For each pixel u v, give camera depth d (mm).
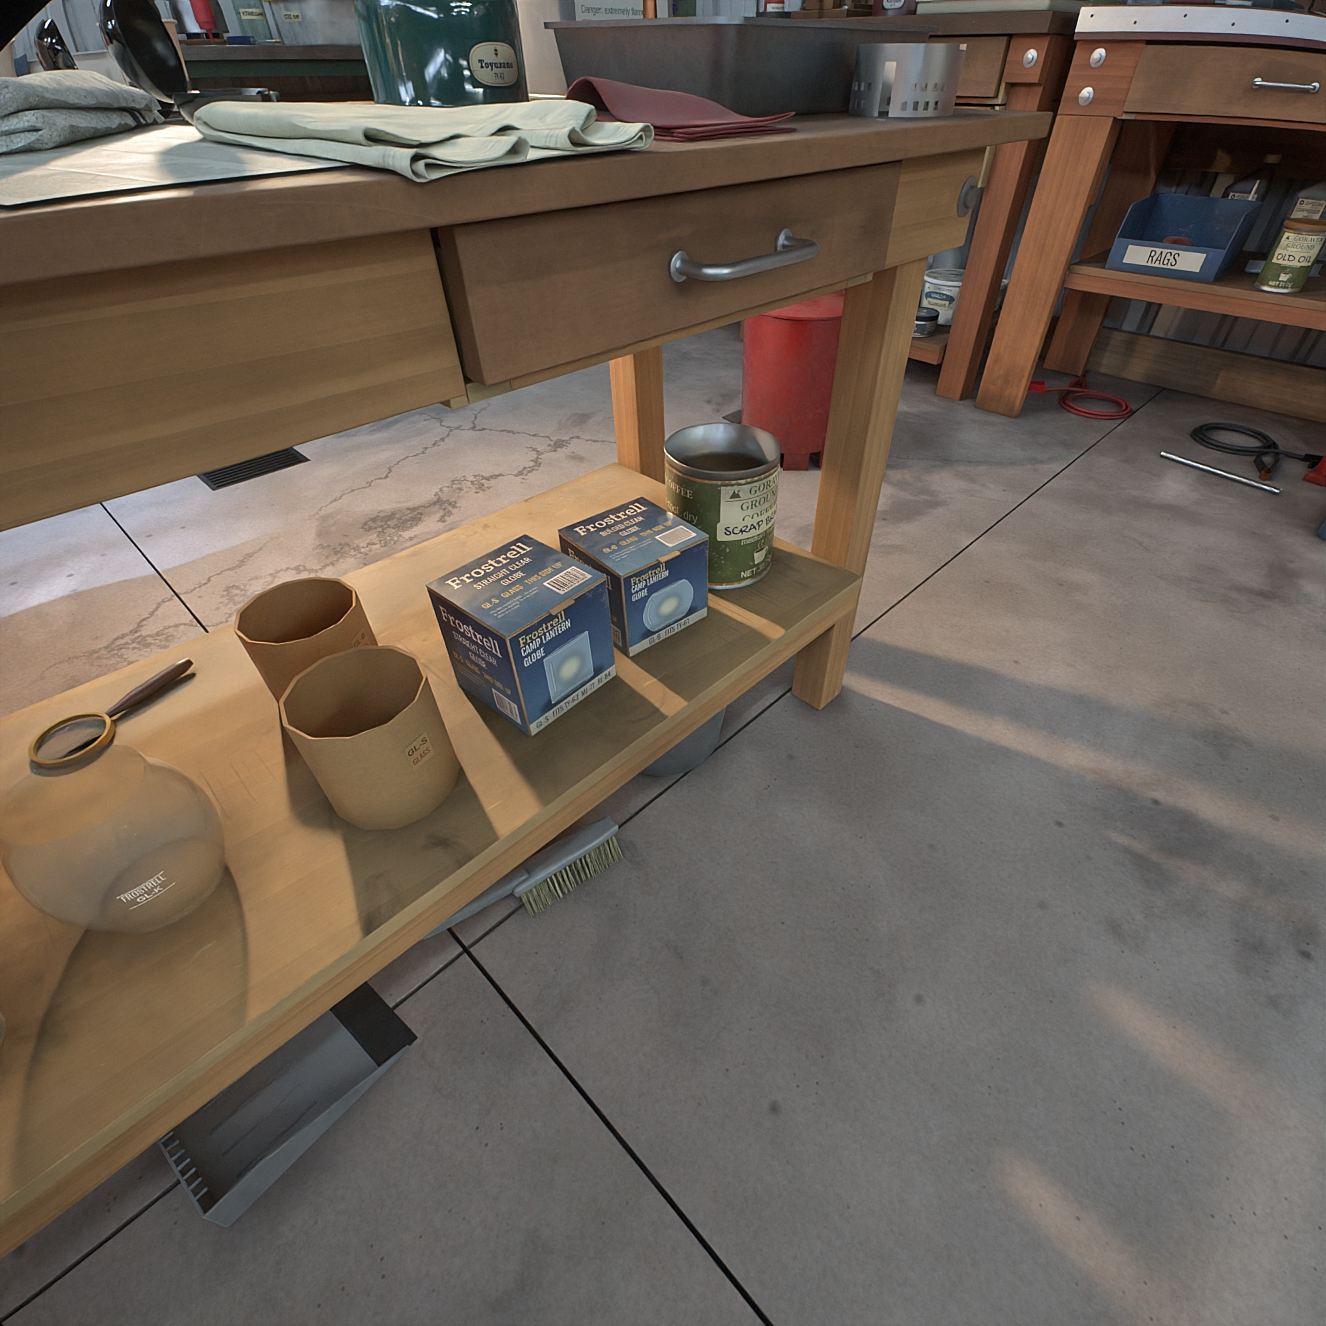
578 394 2285
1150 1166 695
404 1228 656
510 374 388
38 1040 501
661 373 1120
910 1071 758
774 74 560
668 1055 770
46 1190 452
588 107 371
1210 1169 694
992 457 1933
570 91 458
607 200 358
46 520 1651
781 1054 771
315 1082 745
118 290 269
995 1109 731
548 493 1131
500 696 717
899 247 636
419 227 300
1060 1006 811
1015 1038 784
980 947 864
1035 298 1941
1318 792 1050
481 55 636
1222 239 1878
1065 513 1695
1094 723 1157
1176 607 1404
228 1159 695
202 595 1425
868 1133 714
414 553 993
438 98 643
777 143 423
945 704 1190
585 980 832
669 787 1063
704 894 919
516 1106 732
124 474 298
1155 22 1495
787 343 1632
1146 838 986
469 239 337
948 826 1001
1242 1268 637
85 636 1323
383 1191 677
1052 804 1031
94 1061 491
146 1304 616
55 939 558
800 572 959
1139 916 896
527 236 357
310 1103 730
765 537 904
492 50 640
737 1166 693
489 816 649
